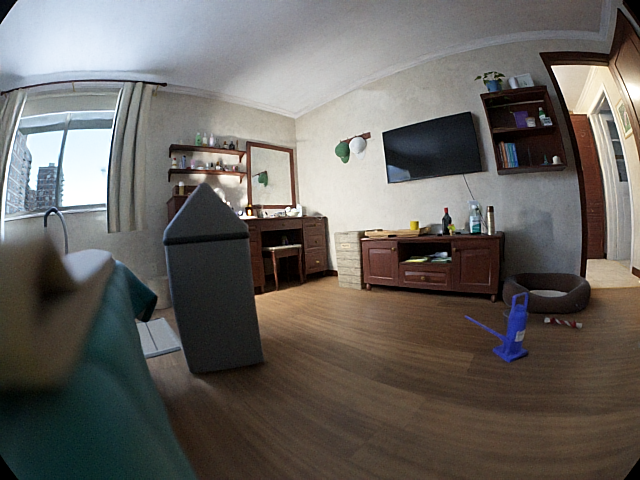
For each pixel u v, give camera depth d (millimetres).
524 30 994
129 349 182
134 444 61
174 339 1229
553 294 1140
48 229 1165
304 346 1210
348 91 2603
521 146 1425
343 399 750
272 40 1638
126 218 1645
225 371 947
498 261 1379
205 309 915
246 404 723
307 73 2257
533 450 271
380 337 1241
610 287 911
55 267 90
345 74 2308
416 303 1721
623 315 525
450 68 1722
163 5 865
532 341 811
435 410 605
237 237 969
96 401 61
